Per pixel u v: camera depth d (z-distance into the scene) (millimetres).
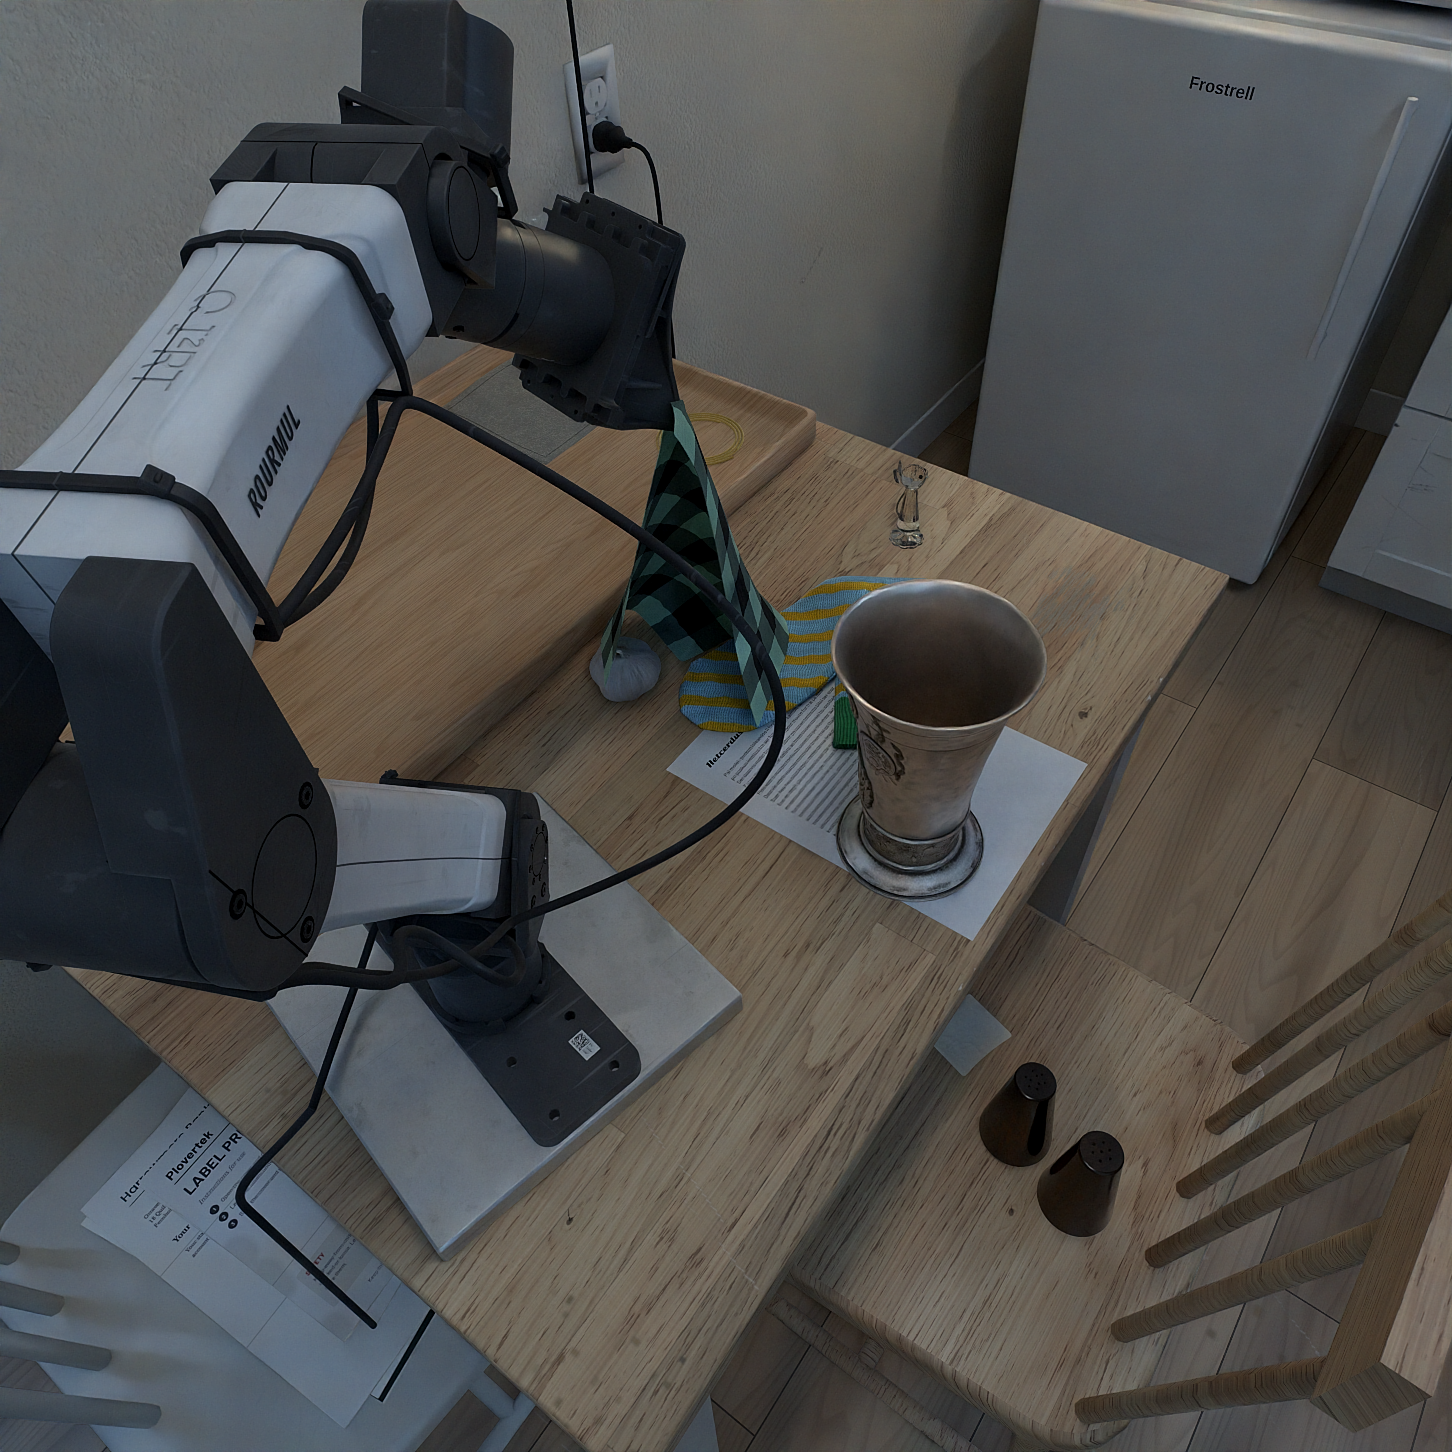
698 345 1473
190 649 257
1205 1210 836
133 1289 826
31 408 820
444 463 1009
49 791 291
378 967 659
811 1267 820
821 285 1664
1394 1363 401
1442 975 642
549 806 734
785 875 713
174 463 285
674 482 718
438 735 762
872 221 1705
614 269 531
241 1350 796
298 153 385
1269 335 1615
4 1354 706
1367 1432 1125
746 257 1476
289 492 334
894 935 681
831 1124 605
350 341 361
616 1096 602
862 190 1643
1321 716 1753
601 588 889
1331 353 1580
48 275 791
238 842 284
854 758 774
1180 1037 928
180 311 325
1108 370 1801
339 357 357
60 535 267
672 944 662
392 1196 588
